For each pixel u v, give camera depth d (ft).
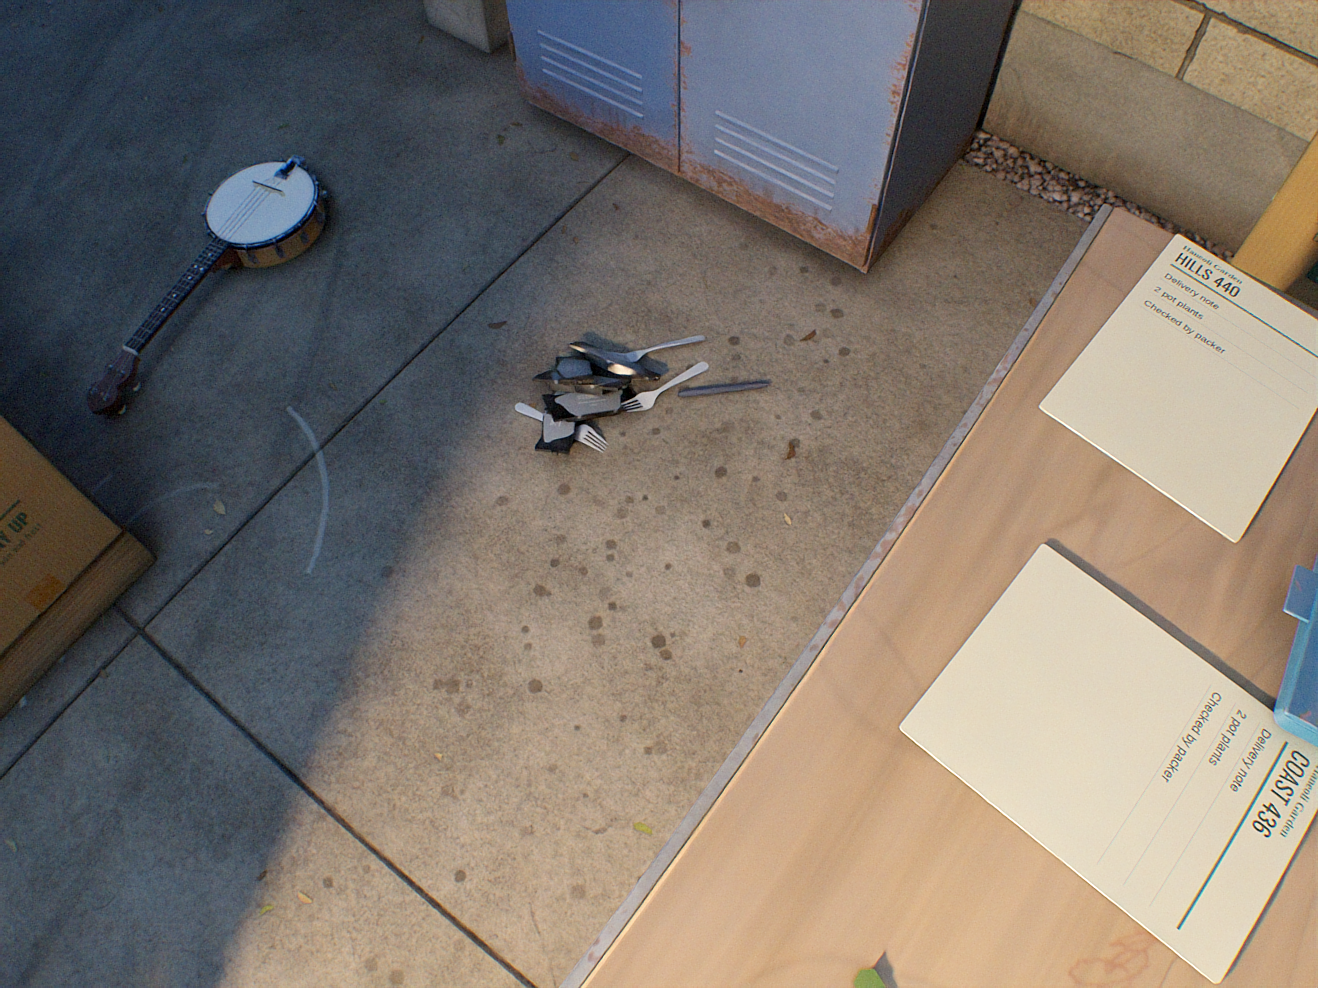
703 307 5.289
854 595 1.305
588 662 4.319
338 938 3.759
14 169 6.093
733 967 1.072
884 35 4.059
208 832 3.974
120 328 5.356
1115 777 1.158
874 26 4.056
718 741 4.128
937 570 1.309
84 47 6.735
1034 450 1.397
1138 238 1.597
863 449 4.821
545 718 4.198
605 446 4.865
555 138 5.991
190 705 4.255
